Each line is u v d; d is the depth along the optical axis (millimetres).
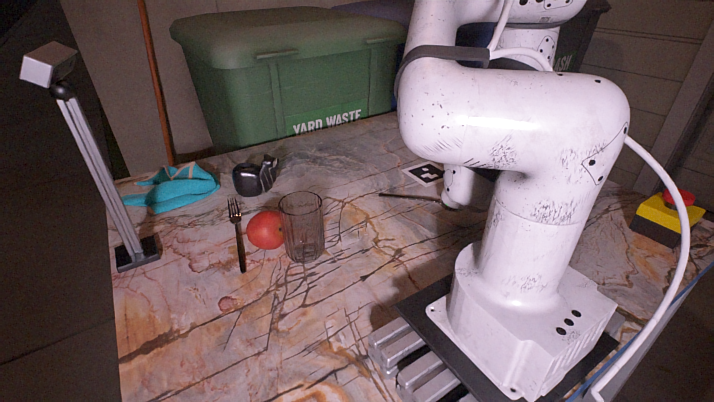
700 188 1991
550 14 375
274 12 1282
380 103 1263
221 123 1205
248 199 730
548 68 298
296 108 1086
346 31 1052
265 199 729
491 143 268
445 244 606
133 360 435
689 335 1349
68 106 449
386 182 779
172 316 489
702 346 1310
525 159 272
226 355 439
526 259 317
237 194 746
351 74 1137
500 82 265
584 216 294
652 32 1834
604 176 272
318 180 790
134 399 396
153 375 419
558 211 285
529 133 258
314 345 449
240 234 636
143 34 1503
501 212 318
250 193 718
